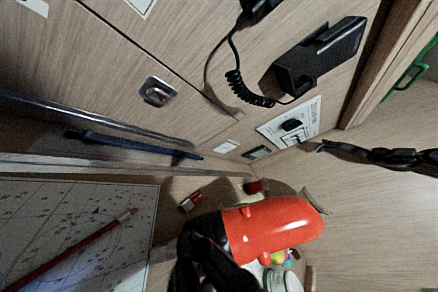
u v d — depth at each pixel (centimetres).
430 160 26.9
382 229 33.4
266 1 10.3
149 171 22.1
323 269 36.9
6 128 13.5
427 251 28.6
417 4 12.8
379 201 35.4
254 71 17.5
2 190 10.6
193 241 8.0
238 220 14.4
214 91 18.9
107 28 10.4
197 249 7.3
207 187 30.2
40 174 13.0
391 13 14.6
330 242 38.0
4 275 8.4
